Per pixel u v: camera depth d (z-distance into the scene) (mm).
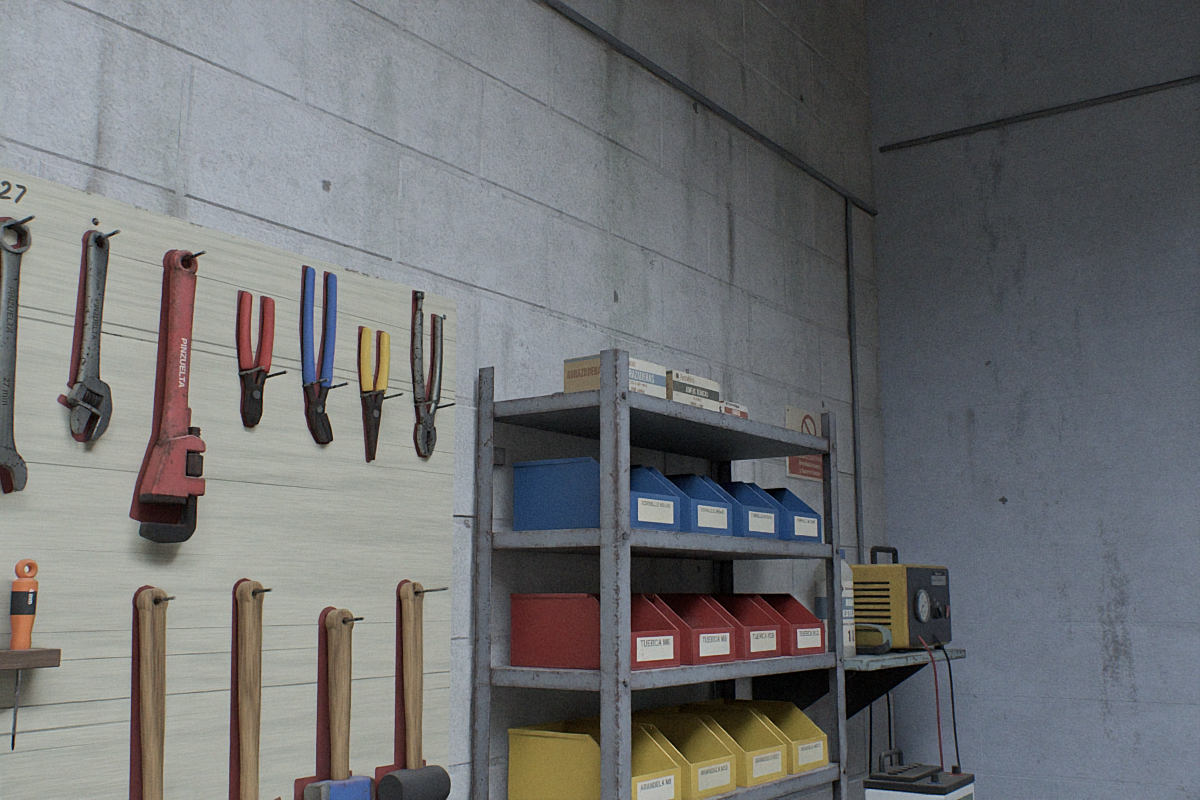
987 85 3497
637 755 1994
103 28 1523
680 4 2775
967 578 3341
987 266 3426
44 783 1332
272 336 1636
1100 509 3163
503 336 2125
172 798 1461
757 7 3113
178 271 1511
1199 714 2966
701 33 2851
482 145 2129
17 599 1292
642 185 2560
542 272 2237
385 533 1796
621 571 1828
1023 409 3313
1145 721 3034
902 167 3618
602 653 1818
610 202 2453
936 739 3331
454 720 1929
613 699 1796
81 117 1486
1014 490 3299
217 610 1539
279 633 1617
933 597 2957
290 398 1671
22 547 1337
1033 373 3311
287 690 1619
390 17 1962
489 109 2155
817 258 3272
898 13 3692
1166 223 3162
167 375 1490
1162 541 3066
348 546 1733
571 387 1999
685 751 2153
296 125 1774
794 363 3090
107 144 1513
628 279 2479
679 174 2694
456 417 2002
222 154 1657
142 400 1479
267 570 1610
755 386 2899
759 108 3064
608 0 2524
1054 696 3168
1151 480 3101
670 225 2640
